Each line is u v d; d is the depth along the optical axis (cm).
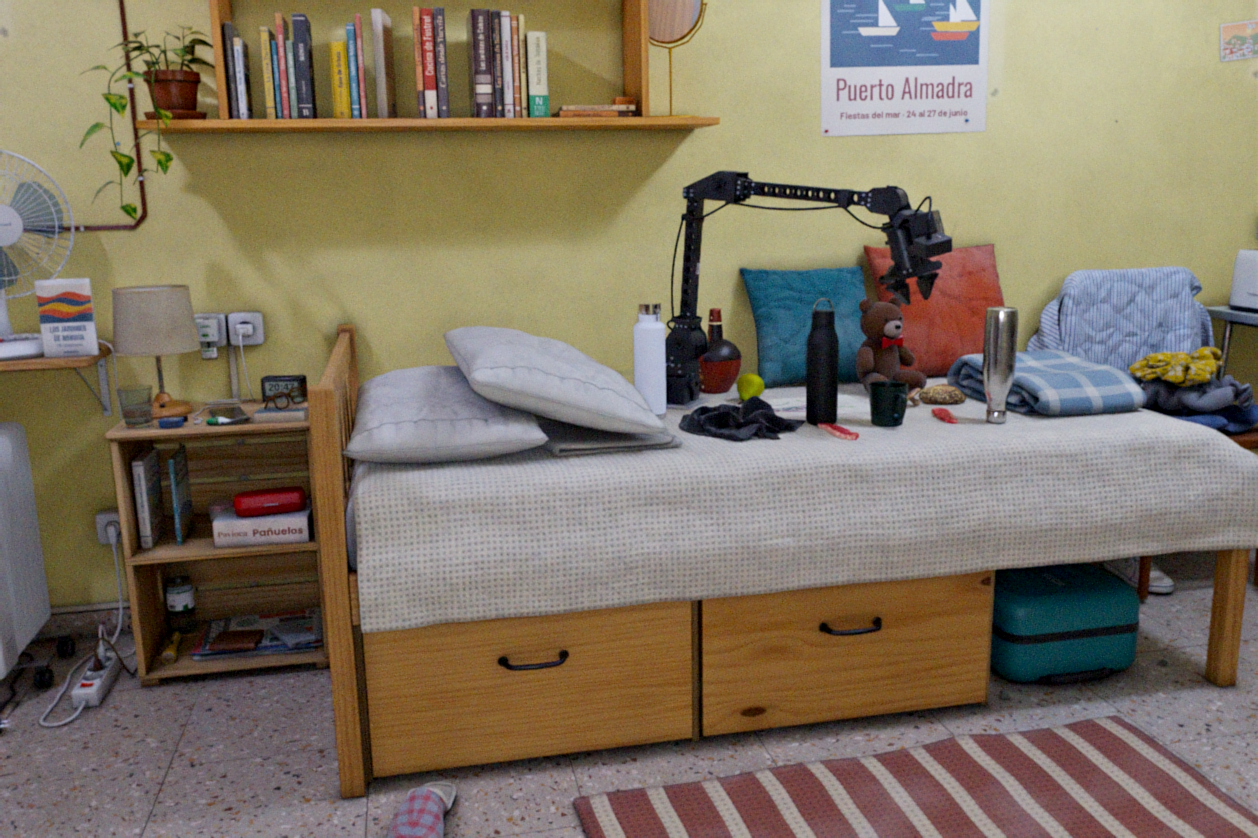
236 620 282.1
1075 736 224.2
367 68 273.3
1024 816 196.8
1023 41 308.2
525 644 212.3
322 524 196.0
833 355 241.5
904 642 230.2
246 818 201.9
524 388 213.7
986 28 305.0
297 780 214.6
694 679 223.8
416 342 289.7
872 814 198.6
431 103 257.3
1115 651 250.9
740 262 303.9
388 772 211.7
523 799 206.5
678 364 265.8
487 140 283.0
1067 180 319.7
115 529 277.6
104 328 272.8
